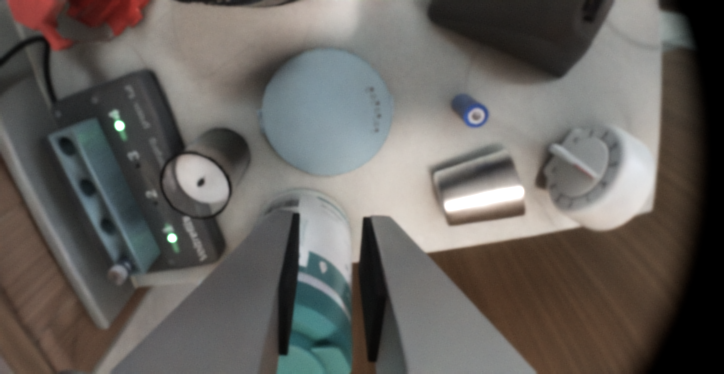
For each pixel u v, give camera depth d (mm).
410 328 58
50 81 310
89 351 330
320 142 259
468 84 262
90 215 289
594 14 207
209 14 272
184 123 308
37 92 309
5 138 272
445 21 237
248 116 297
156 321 428
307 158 269
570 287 324
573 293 317
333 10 258
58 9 226
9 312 260
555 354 272
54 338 296
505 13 199
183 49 285
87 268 327
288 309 74
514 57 249
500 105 264
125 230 293
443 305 64
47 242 305
